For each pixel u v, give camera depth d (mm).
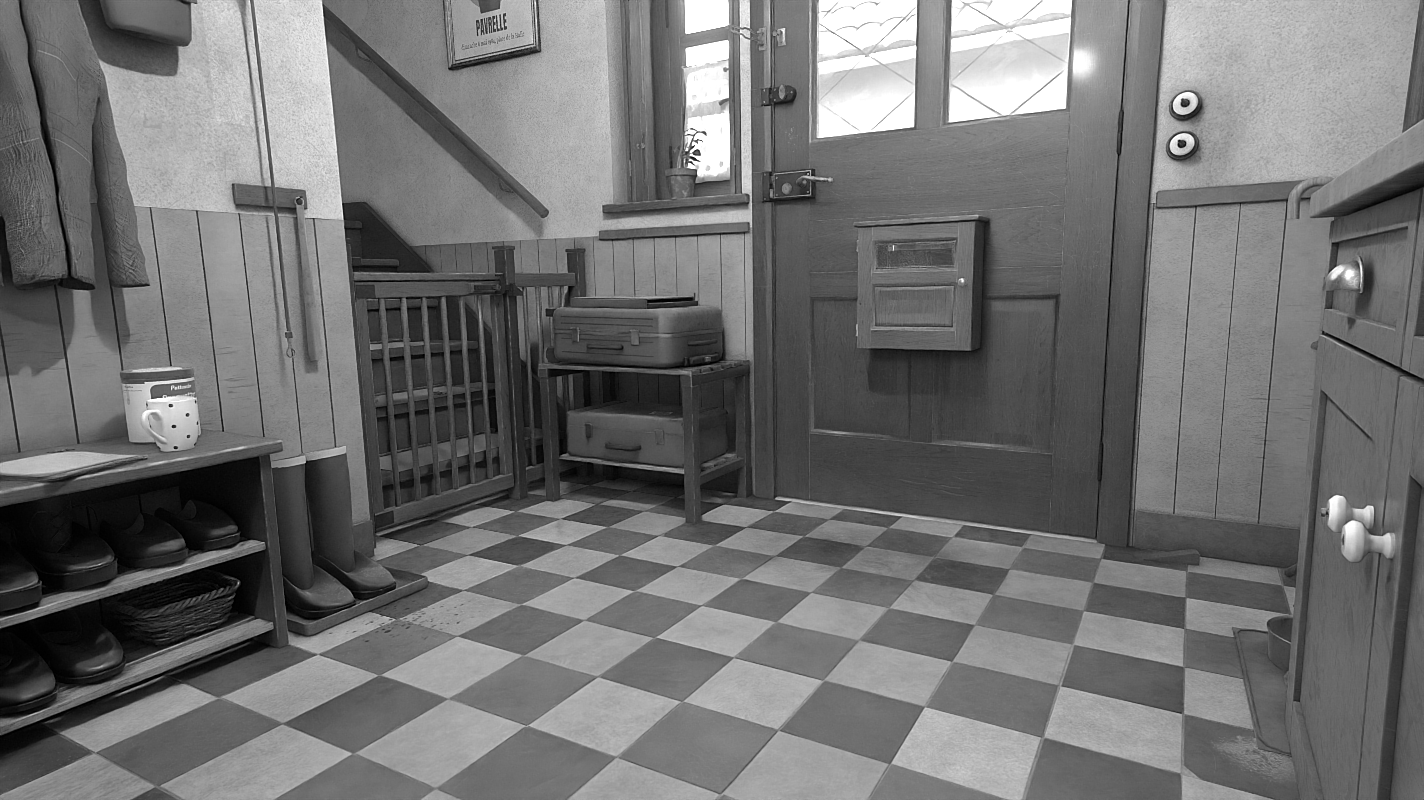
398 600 2025
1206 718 1433
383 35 3568
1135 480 2296
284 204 2063
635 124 3044
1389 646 667
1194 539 2232
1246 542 2172
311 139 2132
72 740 1443
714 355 2733
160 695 1587
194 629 1698
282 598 1770
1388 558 673
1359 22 1927
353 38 3532
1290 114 2011
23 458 1518
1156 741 1364
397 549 2417
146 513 1705
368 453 2387
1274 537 2139
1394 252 784
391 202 3697
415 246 3659
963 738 1376
